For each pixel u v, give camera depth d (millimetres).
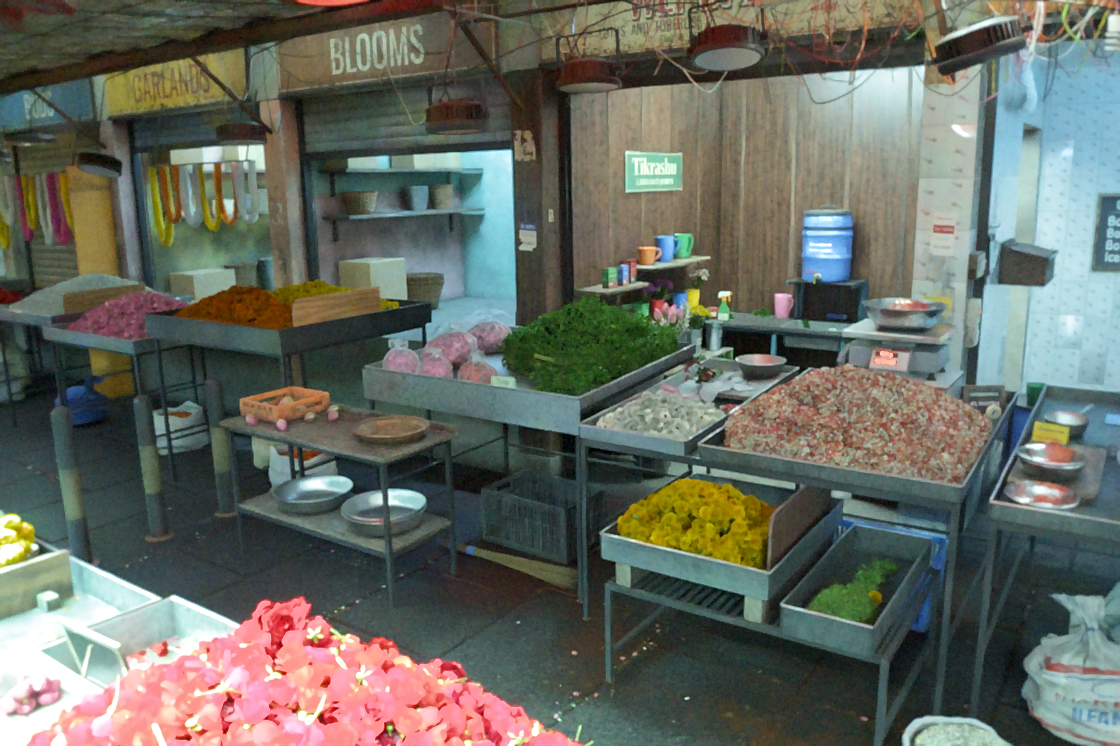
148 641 1828
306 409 4324
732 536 2890
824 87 6299
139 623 1807
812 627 2689
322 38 5699
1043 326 5781
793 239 6648
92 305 6350
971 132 3673
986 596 2722
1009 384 5953
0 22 3909
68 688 1459
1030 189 5652
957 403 3200
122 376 7847
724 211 6925
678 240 5977
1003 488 2877
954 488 2734
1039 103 5315
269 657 853
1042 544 4313
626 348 4068
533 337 4316
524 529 4348
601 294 5232
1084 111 5407
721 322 6318
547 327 4271
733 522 2919
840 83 6230
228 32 5191
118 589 2026
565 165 5070
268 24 4906
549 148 4980
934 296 3887
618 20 4472
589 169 5341
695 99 6396
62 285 6644
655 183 6007
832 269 6181
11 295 7456
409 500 4202
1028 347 5859
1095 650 2842
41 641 1816
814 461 2989
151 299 5860
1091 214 5496
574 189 5231
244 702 786
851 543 3336
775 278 6792
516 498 4336
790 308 6653
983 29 2722
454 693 922
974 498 4696
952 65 2810
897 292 6281
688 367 4137
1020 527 2626
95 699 847
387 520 3737
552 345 4190
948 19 3636
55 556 2068
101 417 6935
